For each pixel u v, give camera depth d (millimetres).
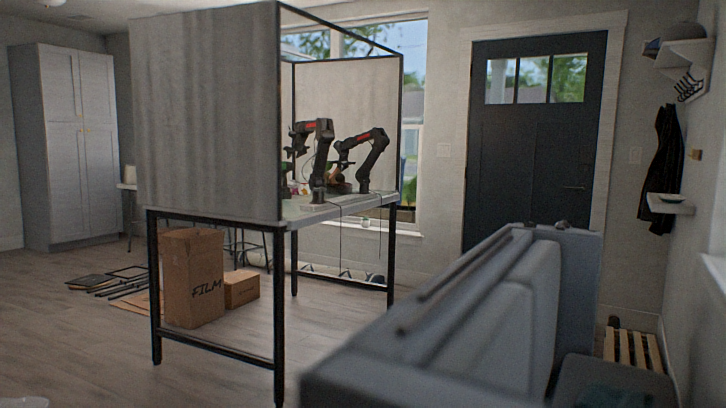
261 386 2390
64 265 4473
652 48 2634
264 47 1961
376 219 4243
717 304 1481
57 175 4810
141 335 2966
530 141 3412
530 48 3342
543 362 1766
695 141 2379
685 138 2781
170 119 2277
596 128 3193
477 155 3614
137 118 2384
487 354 1036
